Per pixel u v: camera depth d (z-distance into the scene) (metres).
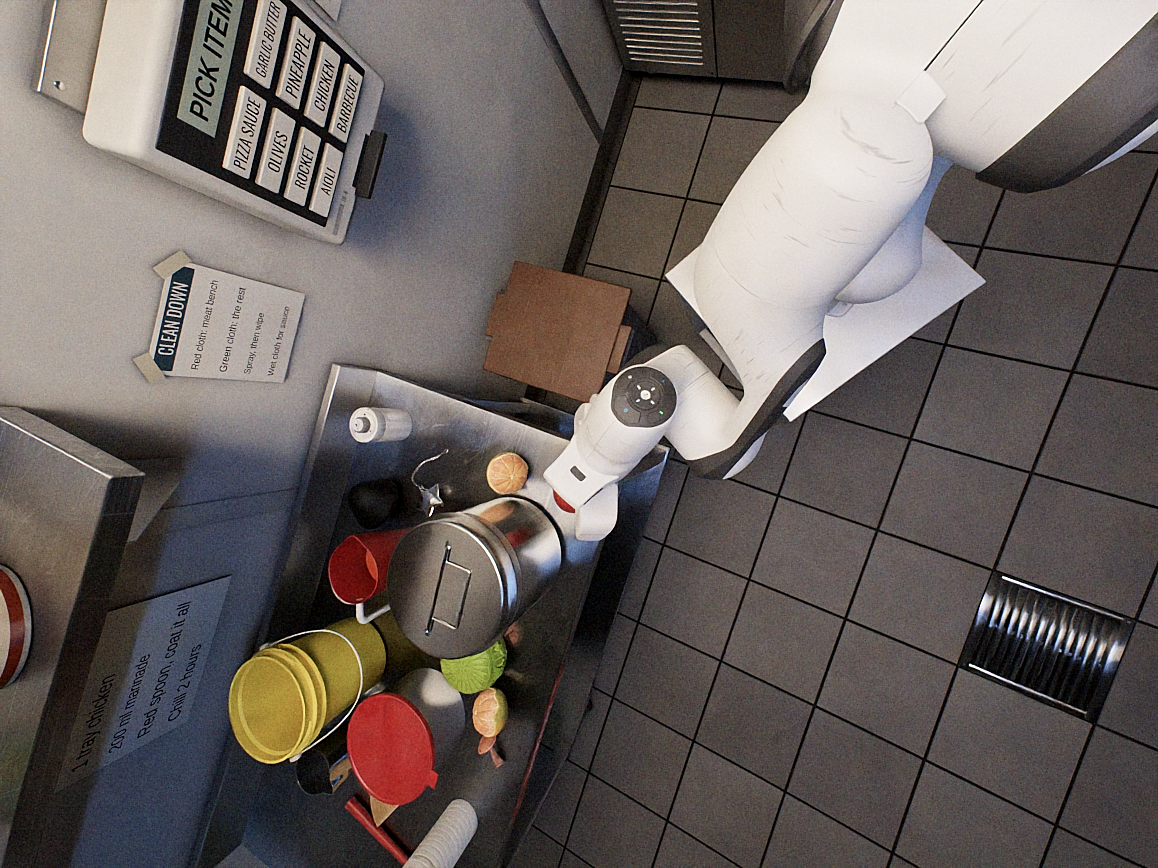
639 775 1.695
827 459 1.536
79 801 0.760
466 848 0.903
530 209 1.405
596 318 1.173
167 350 0.663
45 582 0.481
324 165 0.665
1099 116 0.243
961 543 1.416
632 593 1.724
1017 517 1.377
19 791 0.480
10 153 0.499
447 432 0.946
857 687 1.489
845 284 0.336
